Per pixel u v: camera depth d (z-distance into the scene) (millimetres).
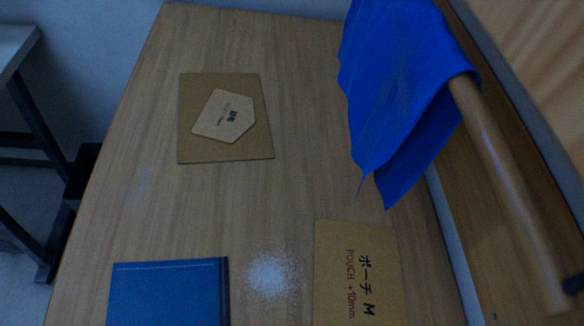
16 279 1148
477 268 483
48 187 1397
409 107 282
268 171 599
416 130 329
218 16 870
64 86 1101
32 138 1121
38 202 1347
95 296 427
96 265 452
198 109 657
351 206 584
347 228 554
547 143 380
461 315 497
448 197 572
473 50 524
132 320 417
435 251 558
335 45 877
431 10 275
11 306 1088
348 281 500
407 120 290
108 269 452
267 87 734
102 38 971
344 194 597
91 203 505
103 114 1217
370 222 571
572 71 103
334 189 600
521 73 126
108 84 1110
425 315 489
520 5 127
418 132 327
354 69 463
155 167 565
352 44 459
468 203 517
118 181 537
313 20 935
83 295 425
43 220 1306
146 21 941
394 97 316
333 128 692
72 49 991
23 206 1322
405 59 286
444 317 491
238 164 597
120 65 1054
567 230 340
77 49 993
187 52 761
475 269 487
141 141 592
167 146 595
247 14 898
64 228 1267
